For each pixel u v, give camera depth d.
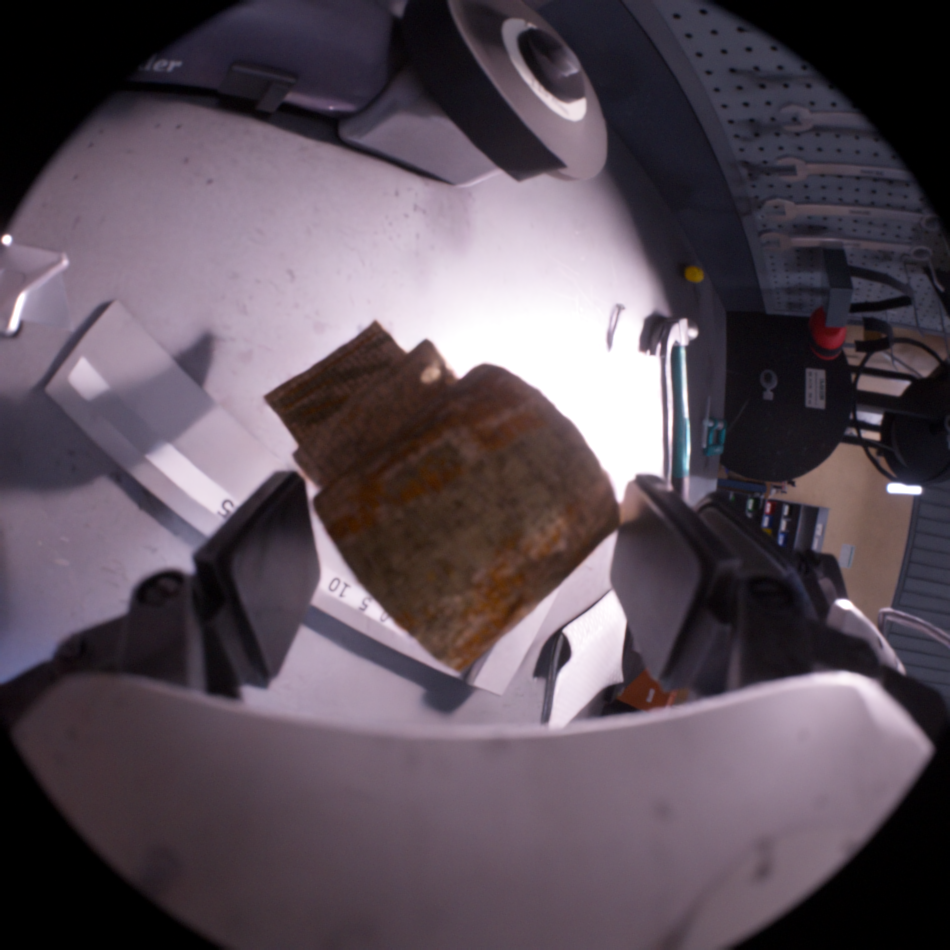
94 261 0.079
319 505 0.081
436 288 0.193
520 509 0.075
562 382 0.285
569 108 0.116
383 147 0.137
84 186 0.064
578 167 0.132
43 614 0.079
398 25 0.078
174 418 0.113
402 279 0.178
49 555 0.082
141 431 0.105
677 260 0.470
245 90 0.076
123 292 0.092
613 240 0.324
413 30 0.071
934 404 0.529
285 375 0.147
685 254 0.501
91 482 0.095
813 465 0.696
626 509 0.092
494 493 0.075
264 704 0.152
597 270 0.306
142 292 0.097
